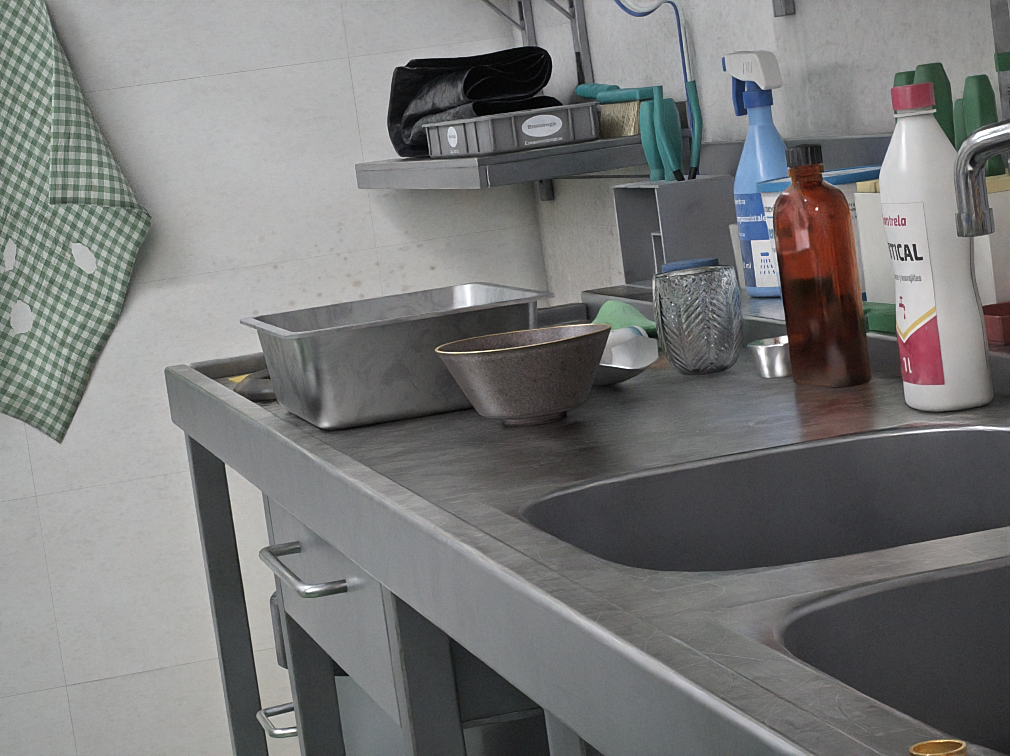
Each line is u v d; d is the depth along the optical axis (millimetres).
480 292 2746
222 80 4164
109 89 4123
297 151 4201
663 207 3119
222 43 4160
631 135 3406
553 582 1443
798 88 3020
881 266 2491
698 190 3128
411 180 3756
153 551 4193
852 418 2083
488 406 2309
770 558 1989
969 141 1752
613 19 3698
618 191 3296
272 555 2316
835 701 1181
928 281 2035
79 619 4173
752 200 2850
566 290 4194
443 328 2478
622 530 1956
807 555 1995
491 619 1542
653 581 1522
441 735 1955
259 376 2954
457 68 3774
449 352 2297
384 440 2358
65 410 4134
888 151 2066
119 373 4160
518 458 2119
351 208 4229
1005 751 1454
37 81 4084
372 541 1909
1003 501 1951
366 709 2800
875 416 2077
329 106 4208
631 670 1246
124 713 4201
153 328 4167
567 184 4084
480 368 2283
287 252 4209
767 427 2099
